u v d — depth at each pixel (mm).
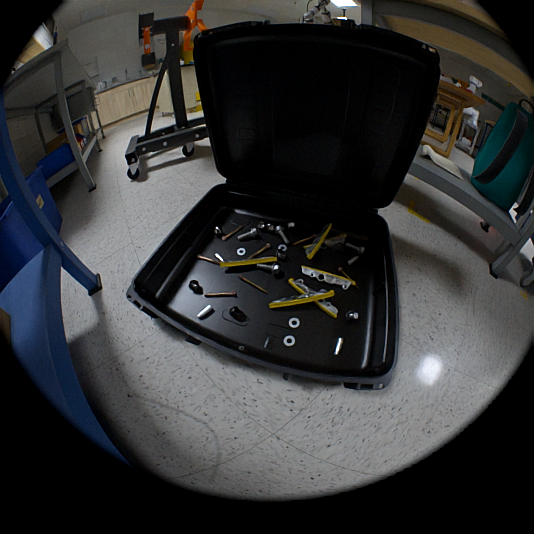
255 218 540
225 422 146
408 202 617
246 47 274
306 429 136
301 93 325
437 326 243
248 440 118
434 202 623
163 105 2100
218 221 528
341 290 359
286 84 319
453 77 2793
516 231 188
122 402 117
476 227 481
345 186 459
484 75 1591
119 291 325
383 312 264
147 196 637
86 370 134
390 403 143
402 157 332
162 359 228
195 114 2072
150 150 779
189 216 425
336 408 164
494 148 245
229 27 198
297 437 123
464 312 239
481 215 308
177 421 128
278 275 395
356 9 2173
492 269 289
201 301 338
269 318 317
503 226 235
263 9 2929
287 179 498
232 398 189
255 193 513
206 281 377
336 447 90
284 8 2840
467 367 116
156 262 331
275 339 283
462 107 833
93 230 475
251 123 413
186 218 415
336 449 86
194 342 227
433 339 223
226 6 2546
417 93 225
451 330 219
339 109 324
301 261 424
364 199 437
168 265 367
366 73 247
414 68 193
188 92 1977
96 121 2136
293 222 494
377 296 316
